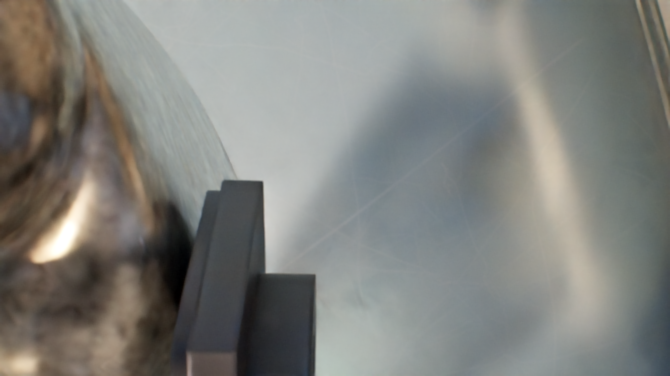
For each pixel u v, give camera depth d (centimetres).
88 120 12.1
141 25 21.4
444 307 32.1
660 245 31.2
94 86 12.2
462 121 30.9
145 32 21.0
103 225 12.4
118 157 12.4
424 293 32.2
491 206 31.1
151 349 13.4
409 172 31.7
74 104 11.5
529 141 30.5
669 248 31.4
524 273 31.2
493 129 30.7
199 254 13.3
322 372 33.7
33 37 10.6
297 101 32.3
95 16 13.4
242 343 12.1
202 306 12.1
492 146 30.8
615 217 30.6
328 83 32.0
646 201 31.0
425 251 32.0
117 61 13.4
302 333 13.1
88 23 12.7
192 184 16.2
